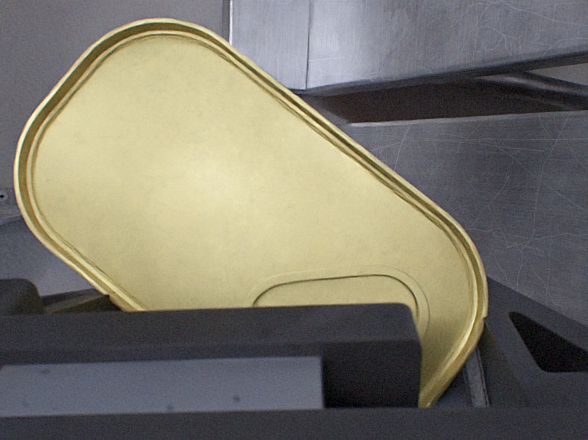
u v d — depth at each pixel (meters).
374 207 0.105
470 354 0.100
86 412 0.055
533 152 0.353
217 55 0.108
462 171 0.402
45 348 0.061
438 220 0.105
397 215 0.105
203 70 0.108
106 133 0.107
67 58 0.449
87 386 0.059
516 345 0.092
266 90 0.108
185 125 0.107
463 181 0.402
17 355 0.062
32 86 0.437
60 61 0.447
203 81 0.108
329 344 0.059
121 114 0.108
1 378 0.061
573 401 0.080
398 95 0.691
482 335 0.101
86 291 0.107
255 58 0.528
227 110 0.107
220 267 0.105
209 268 0.105
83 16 0.453
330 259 0.105
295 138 0.107
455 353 0.103
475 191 0.393
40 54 0.437
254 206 0.106
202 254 0.105
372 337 0.059
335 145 0.107
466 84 0.672
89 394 0.057
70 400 0.057
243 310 0.065
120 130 0.107
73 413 0.055
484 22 0.381
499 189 0.376
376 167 0.105
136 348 0.061
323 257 0.105
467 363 0.112
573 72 0.943
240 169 0.106
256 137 0.107
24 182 0.106
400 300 0.104
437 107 0.740
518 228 0.365
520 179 0.362
